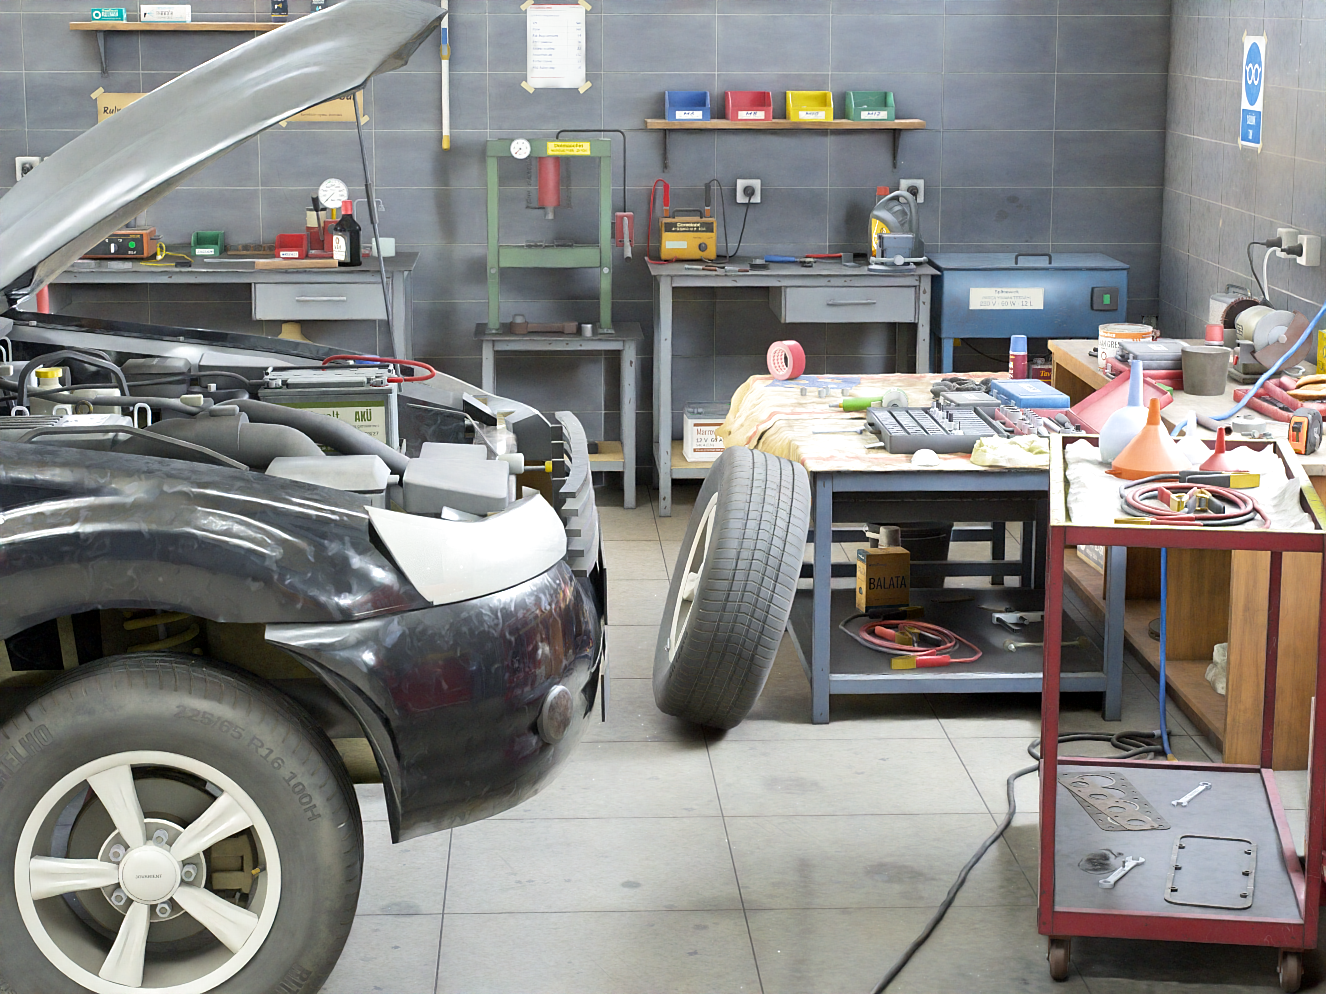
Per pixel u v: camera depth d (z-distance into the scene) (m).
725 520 6.134
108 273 8.807
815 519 6.401
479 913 5.153
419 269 9.495
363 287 8.859
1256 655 6.064
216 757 4.272
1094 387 7.527
